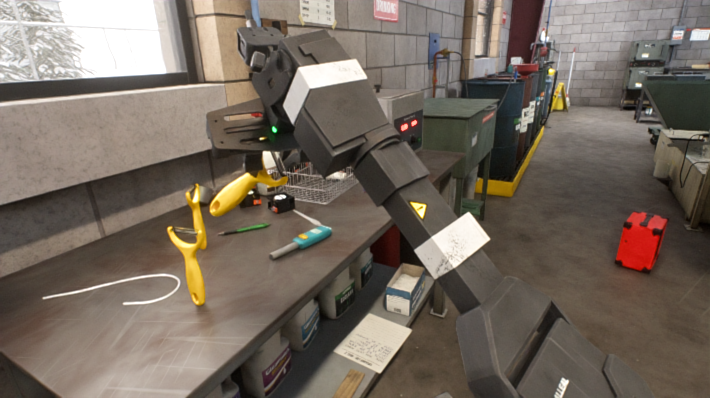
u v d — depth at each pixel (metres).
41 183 0.856
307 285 0.770
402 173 0.281
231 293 0.751
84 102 0.907
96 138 0.942
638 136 5.874
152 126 1.064
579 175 4.151
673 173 3.502
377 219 1.069
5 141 0.791
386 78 2.512
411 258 2.572
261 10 1.471
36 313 0.710
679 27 7.820
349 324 1.670
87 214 1.035
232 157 1.455
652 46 7.679
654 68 7.814
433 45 3.177
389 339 1.573
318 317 1.615
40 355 0.606
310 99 0.279
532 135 5.306
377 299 1.835
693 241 2.675
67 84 0.974
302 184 1.386
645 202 3.372
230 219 1.101
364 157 0.286
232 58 1.271
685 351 1.715
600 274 2.320
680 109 4.685
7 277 0.835
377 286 1.938
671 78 6.490
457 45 3.794
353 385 1.350
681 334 1.817
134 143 1.027
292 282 0.781
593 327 1.881
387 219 1.067
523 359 0.272
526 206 3.370
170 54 1.337
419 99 1.659
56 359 0.597
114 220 1.100
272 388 1.325
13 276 0.838
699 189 2.797
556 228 2.936
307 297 0.827
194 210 0.888
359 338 1.584
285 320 0.768
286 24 1.471
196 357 0.592
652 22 8.096
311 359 1.483
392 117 1.440
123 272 0.840
